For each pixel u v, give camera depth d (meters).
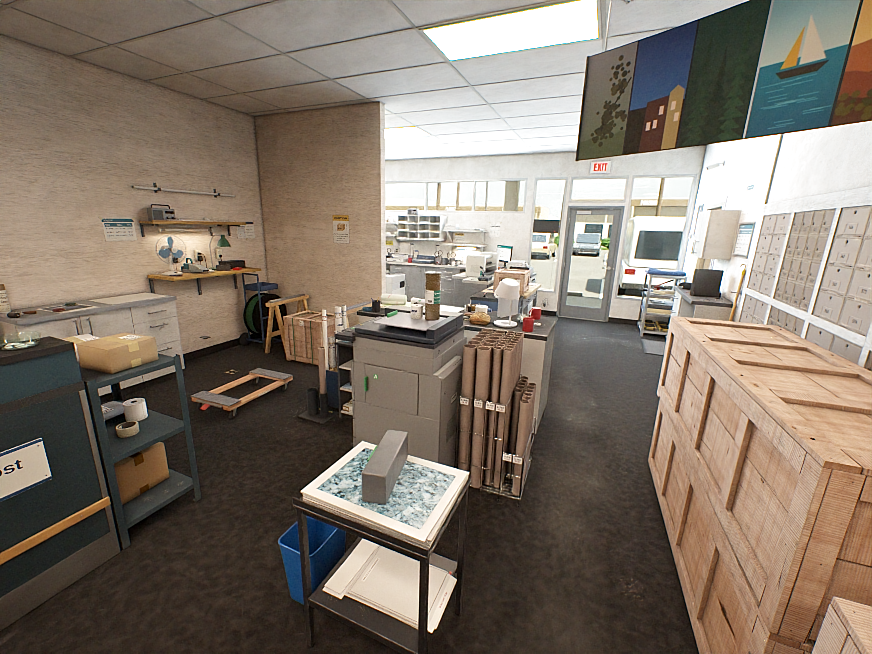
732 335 2.192
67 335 3.193
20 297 3.243
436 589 1.521
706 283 4.153
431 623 1.391
